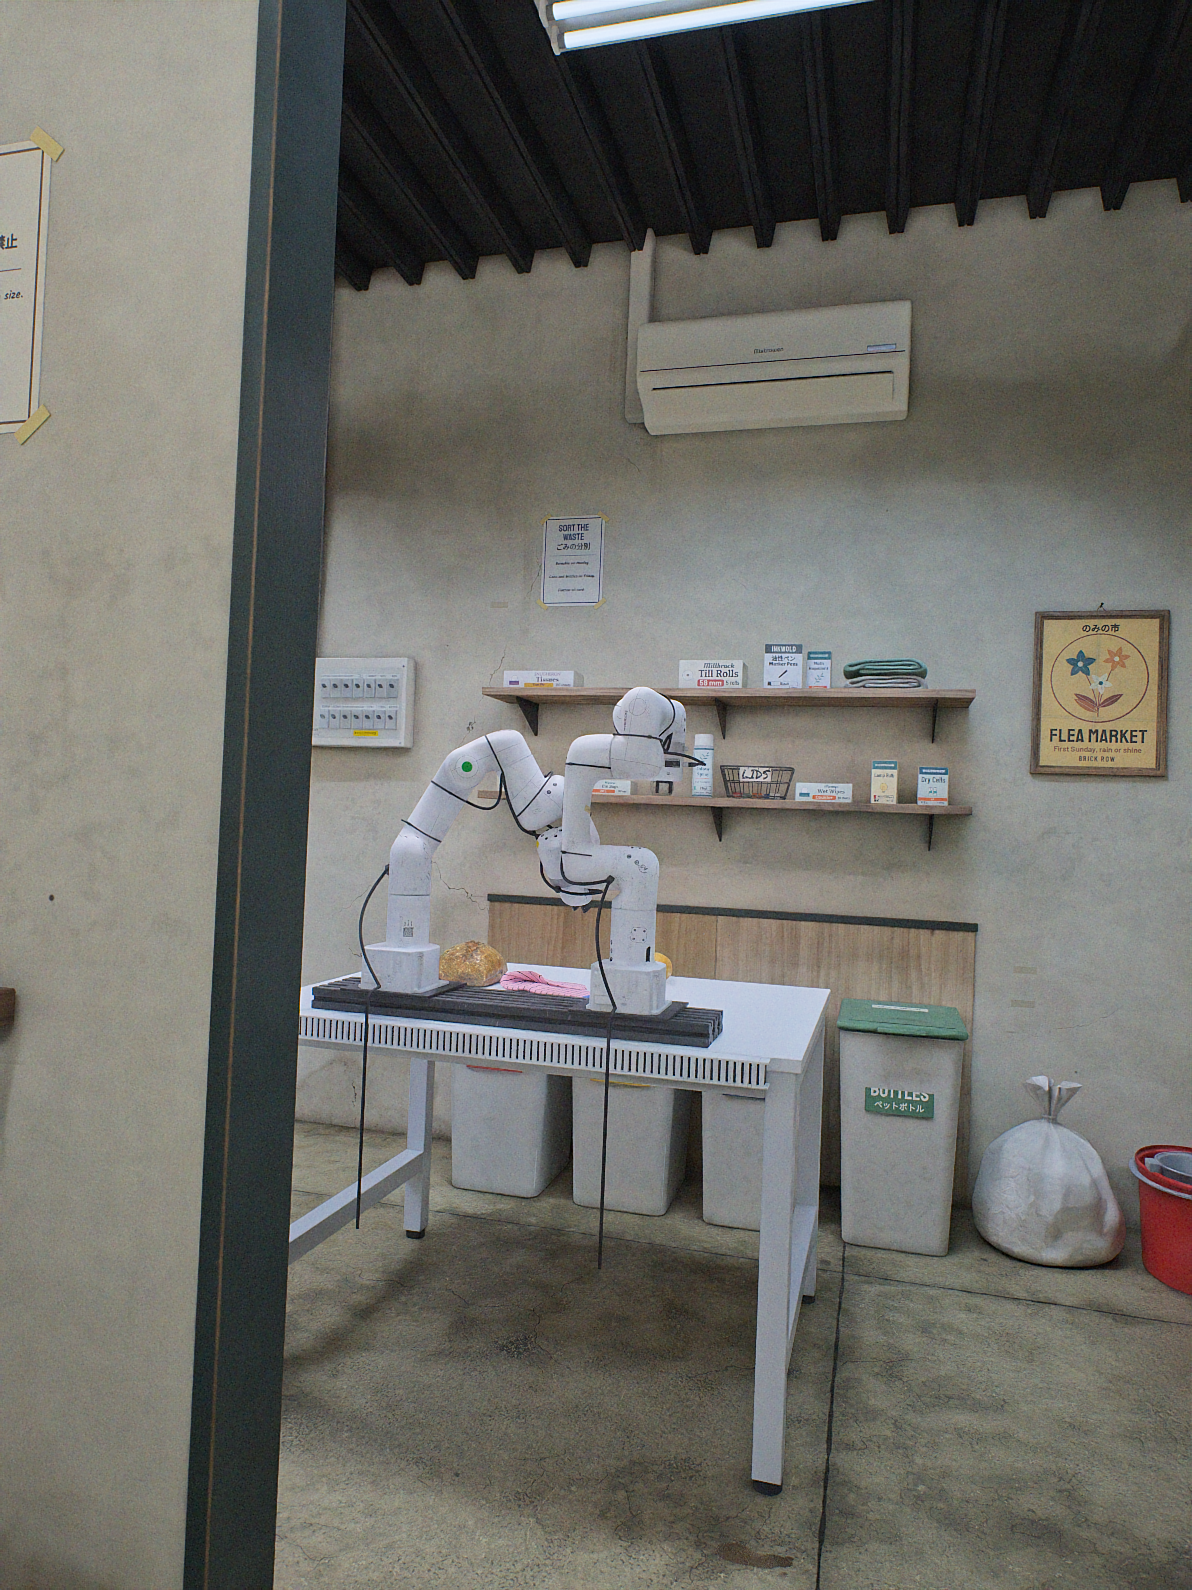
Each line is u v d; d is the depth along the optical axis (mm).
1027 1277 2554
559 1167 3157
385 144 2881
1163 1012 2903
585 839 1864
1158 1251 2565
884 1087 2683
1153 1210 2581
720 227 3300
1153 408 2960
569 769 1857
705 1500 1664
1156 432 2956
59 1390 992
